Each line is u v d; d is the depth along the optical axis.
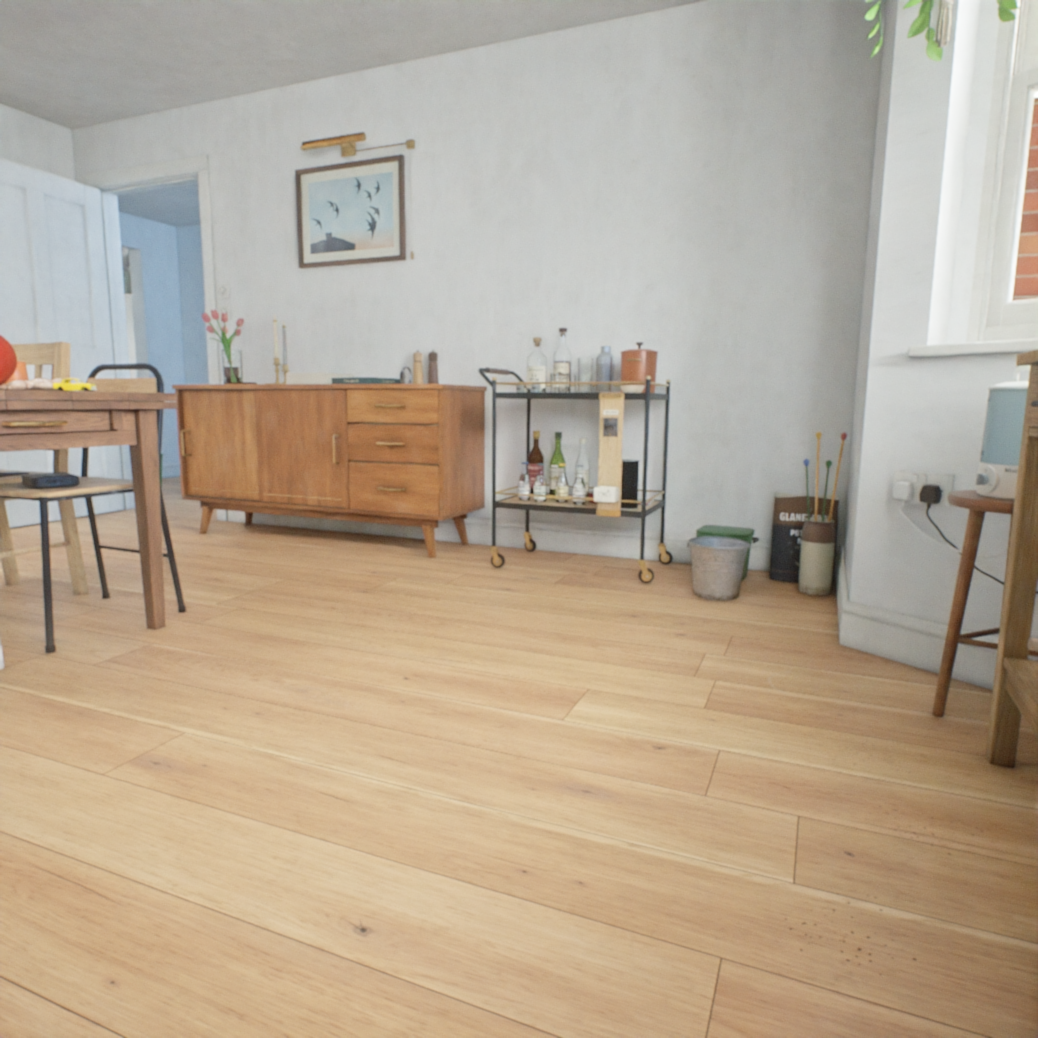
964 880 1.106
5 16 3.132
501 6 3.019
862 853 1.171
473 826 1.236
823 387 2.988
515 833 1.217
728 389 3.136
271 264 3.990
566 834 1.215
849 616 2.162
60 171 4.393
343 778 1.390
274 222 3.944
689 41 3.007
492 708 1.714
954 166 1.892
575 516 3.494
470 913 1.025
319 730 1.592
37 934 0.978
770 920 1.017
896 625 2.048
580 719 1.659
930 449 1.947
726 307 3.094
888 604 2.078
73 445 1.994
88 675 1.897
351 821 1.248
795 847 1.185
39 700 1.737
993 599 1.847
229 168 4.012
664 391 3.245
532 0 2.972
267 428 3.598
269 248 3.980
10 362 1.934
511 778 1.395
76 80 3.754
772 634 2.287
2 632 2.241
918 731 1.612
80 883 1.082
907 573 2.025
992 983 0.909
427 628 2.317
